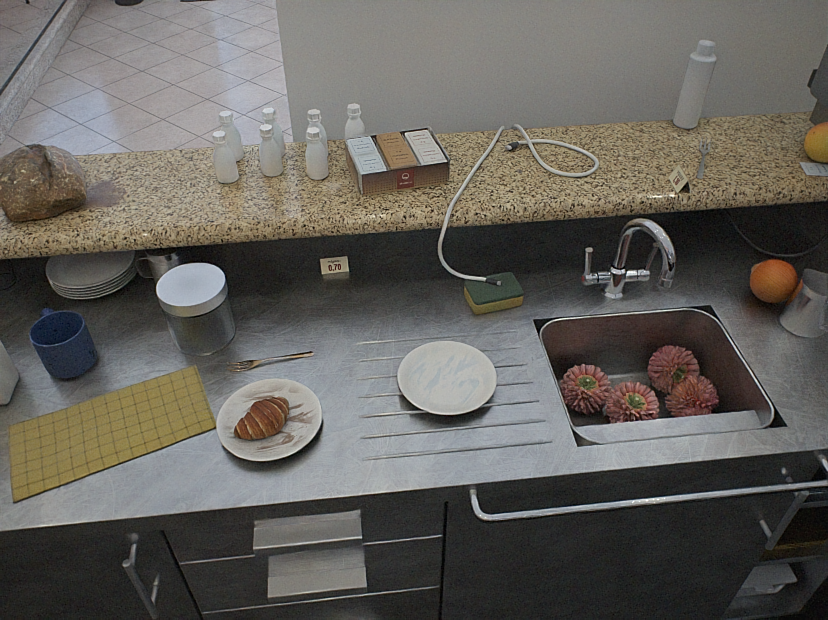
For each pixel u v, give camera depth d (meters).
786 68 1.602
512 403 1.118
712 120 1.473
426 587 1.257
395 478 1.018
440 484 1.010
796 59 1.590
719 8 1.490
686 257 1.392
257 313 1.278
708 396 1.237
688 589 1.379
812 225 1.422
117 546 1.056
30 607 1.145
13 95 3.747
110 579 1.116
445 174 1.280
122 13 4.973
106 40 4.616
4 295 1.318
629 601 1.385
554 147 1.394
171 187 1.294
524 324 1.253
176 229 1.203
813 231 1.420
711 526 1.220
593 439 1.116
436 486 1.008
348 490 1.003
